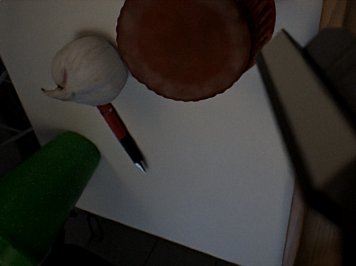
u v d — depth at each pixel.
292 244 0.277
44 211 0.299
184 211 0.390
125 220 0.444
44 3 0.270
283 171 0.304
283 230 0.356
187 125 0.305
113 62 0.257
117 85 0.260
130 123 0.326
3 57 0.323
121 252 1.800
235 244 0.400
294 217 0.255
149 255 1.808
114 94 0.262
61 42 0.289
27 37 0.298
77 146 0.348
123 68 0.269
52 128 0.369
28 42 0.301
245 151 0.303
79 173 0.338
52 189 0.312
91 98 0.254
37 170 0.316
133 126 0.327
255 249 0.394
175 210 0.394
